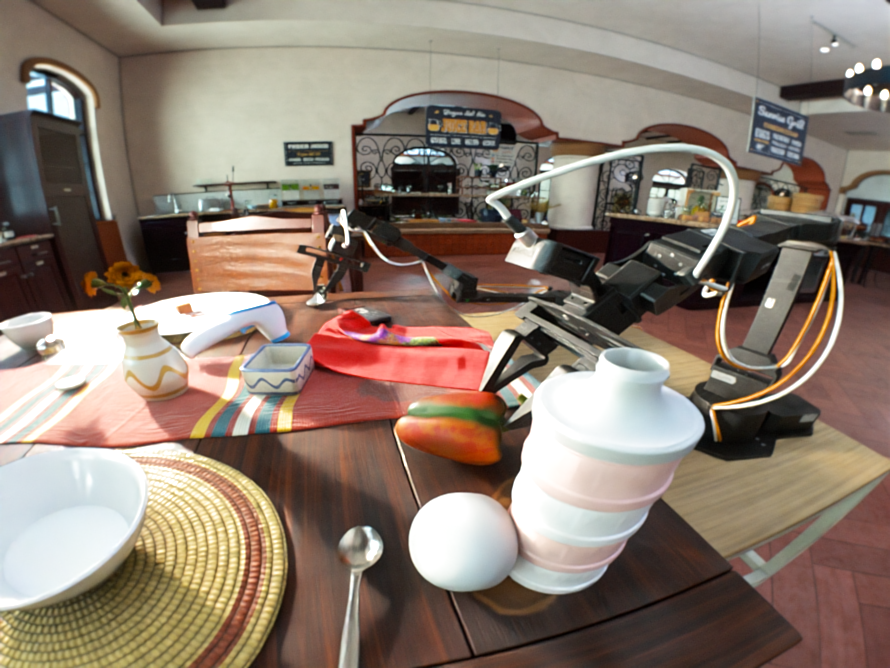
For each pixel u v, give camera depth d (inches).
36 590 5.73
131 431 13.26
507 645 6.29
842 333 98.37
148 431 13.36
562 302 37.50
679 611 6.66
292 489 11.01
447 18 135.78
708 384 22.74
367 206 293.07
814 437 21.12
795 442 20.84
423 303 31.20
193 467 11.47
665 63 164.01
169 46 133.11
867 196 257.88
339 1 123.01
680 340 91.91
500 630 6.66
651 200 129.40
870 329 102.80
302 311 28.95
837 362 77.17
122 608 6.26
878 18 76.16
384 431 14.18
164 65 142.31
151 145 161.32
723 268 11.94
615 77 190.46
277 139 175.95
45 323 20.74
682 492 17.66
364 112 178.57
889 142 199.65
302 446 13.15
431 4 130.91
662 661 5.50
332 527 9.62
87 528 7.86
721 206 110.06
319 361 19.91
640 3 117.32
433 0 129.97
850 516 33.18
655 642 5.98
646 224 130.66
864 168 249.89
